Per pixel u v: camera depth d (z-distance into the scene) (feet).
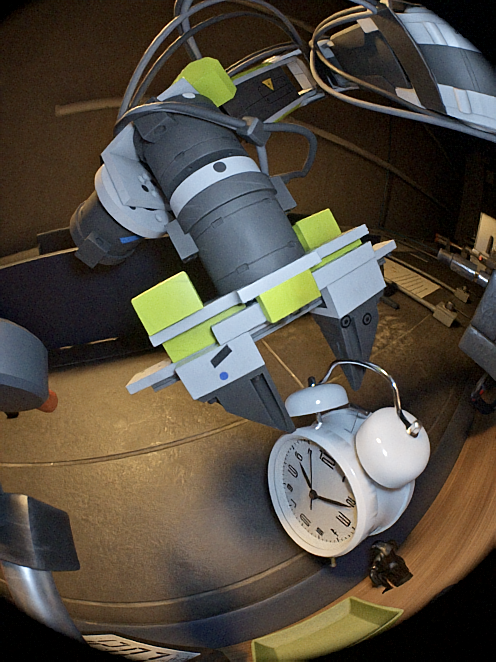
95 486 0.583
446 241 6.769
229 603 0.234
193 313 0.351
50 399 0.329
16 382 0.173
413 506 0.382
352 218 6.470
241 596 0.260
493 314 0.349
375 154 5.418
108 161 0.367
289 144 4.405
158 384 0.409
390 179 6.279
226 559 0.400
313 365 1.222
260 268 0.329
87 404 0.915
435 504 0.322
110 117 2.814
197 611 0.197
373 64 0.232
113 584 0.242
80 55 1.648
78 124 2.623
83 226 0.441
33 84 1.581
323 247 0.360
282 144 4.354
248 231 0.322
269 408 0.408
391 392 0.996
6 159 2.237
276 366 1.219
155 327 0.335
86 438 0.759
